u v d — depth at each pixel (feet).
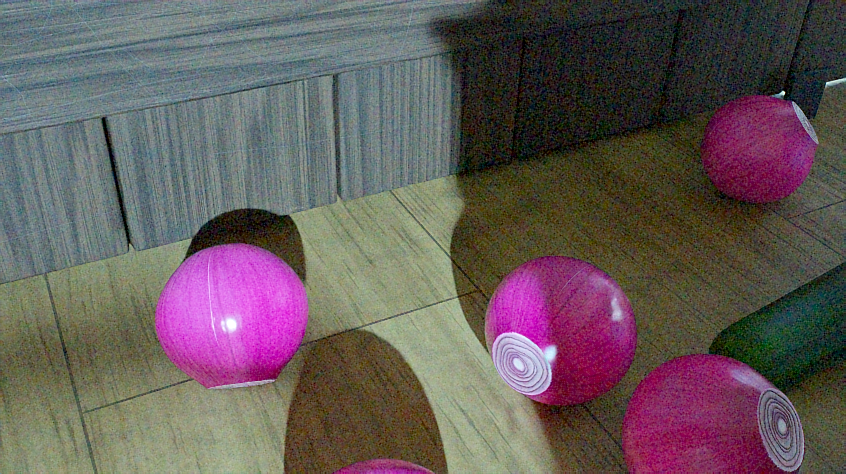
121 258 1.743
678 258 1.788
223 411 1.407
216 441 1.355
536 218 1.899
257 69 1.534
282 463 1.322
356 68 1.627
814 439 1.387
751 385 1.145
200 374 1.344
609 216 1.913
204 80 1.498
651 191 2.005
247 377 1.345
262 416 1.400
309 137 1.733
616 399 1.450
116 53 1.403
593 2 1.807
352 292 1.670
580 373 1.295
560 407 1.432
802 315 1.429
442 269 1.738
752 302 1.674
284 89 1.649
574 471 1.322
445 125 1.874
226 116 1.623
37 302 1.623
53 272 1.700
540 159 2.116
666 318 1.628
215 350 1.305
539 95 1.961
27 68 1.351
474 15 1.686
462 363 1.514
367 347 1.542
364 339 1.559
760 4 2.135
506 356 1.337
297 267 1.732
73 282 1.675
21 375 1.464
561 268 1.334
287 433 1.372
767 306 1.469
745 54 2.208
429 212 1.909
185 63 1.466
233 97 1.609
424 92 1.802
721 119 1.881
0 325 1.567
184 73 1.475
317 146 1.753
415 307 1.637
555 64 1.934
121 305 1.622
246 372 1.339
